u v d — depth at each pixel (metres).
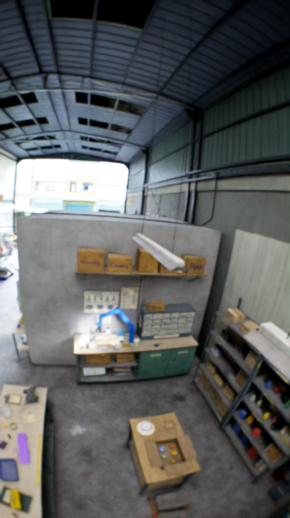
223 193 3.864
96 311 3.650
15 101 4.548
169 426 2.013
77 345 3.356
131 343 3.607
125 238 3.390
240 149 3.212
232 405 2.492
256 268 3.015
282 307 2.444
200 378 3.642
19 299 3.565
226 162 3.664
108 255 3.251
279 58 1.669
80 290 3.483
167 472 1.369
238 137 3.186
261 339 0.604
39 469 1.206
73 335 3.711
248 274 3.196
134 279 3.640
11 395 2.009
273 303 2.618
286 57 1.532
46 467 1.514
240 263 3.407
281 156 2.231
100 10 1.486
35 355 3.669
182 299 3.989
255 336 0.628
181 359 3.730
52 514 1.029
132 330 3.534
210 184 4.255
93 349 3.318
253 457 1.852
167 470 1.395
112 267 3.160
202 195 4.672
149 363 3.579
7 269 7.560
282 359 0.497
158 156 7.814
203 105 4.258
